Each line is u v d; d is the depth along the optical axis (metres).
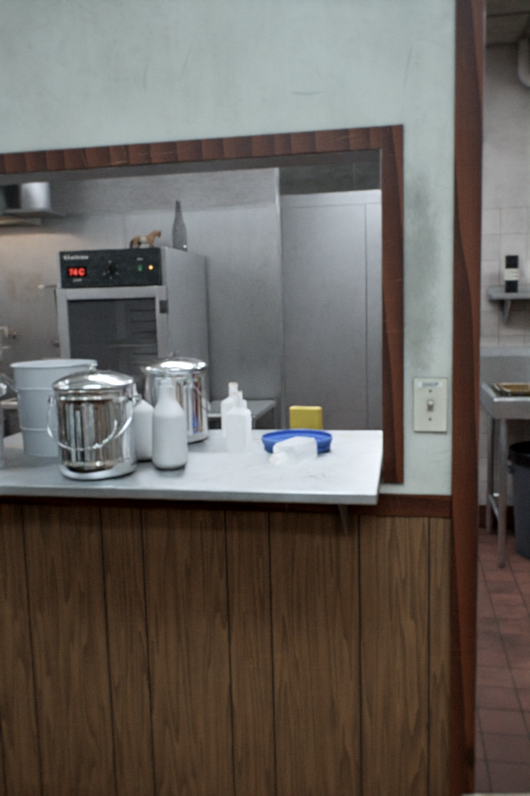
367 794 1.675
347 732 1.664
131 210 4.649
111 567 1.722
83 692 1.782
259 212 4.496
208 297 4.630
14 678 1.815
